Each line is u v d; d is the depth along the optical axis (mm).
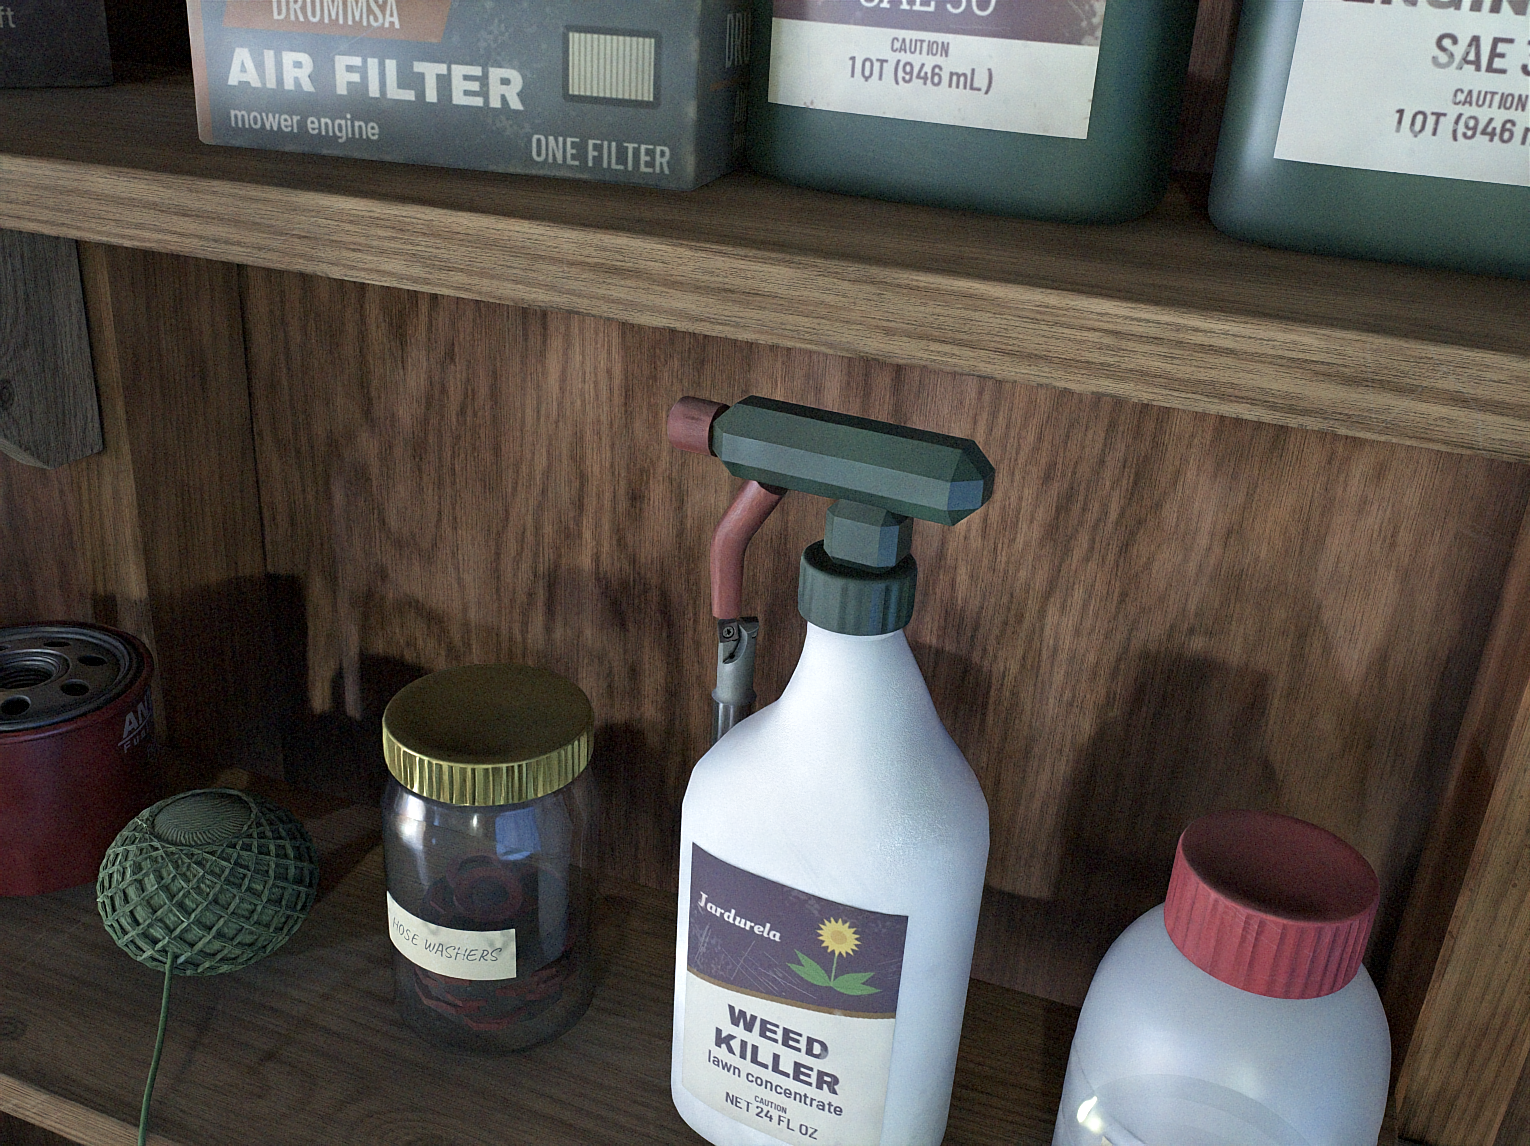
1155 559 572
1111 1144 408
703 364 612
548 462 658
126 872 519
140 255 617
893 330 274
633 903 600
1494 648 517
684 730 688
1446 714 554
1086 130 312
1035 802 634
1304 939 374
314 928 573
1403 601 543
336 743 775
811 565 401
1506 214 291
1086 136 313
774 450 394
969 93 319
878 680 405
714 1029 457
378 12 338
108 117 402
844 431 388
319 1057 508
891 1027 428
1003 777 635
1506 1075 506
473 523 687
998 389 569
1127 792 616
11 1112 496
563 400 643
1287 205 305
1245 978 383
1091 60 306
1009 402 570
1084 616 593
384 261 309
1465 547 528
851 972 422
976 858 422
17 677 589
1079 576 587
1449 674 547
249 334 692
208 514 693
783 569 635
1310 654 564
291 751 790
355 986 543
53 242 583
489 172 347
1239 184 311
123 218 331
